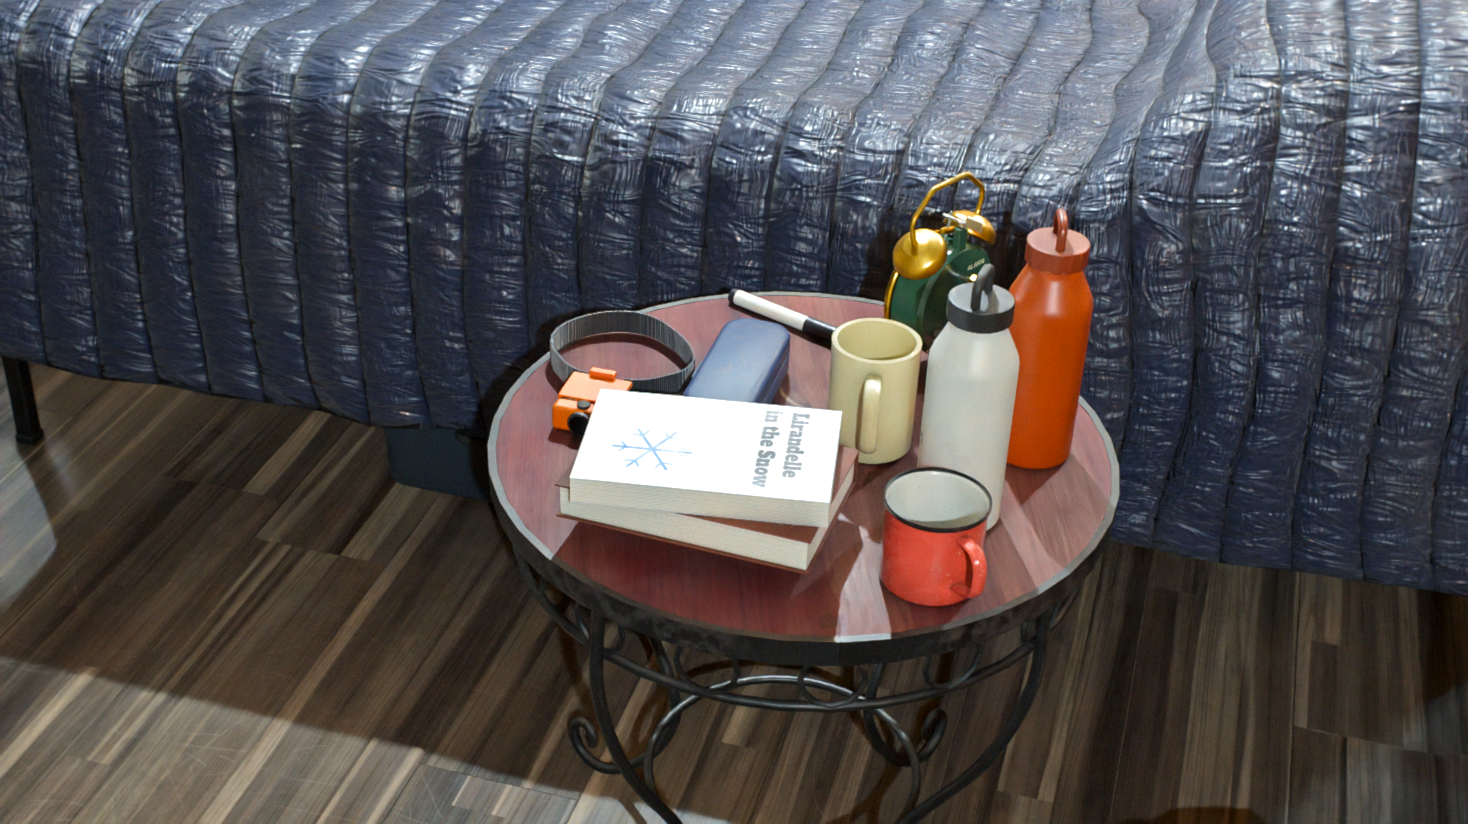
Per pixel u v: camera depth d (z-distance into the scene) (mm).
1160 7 2299
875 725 2012
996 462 1535
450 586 2396
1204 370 1934
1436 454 1910
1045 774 2141
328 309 2204
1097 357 1968
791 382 1769
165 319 2288
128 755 2116
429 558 2444
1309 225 1872
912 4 2367
